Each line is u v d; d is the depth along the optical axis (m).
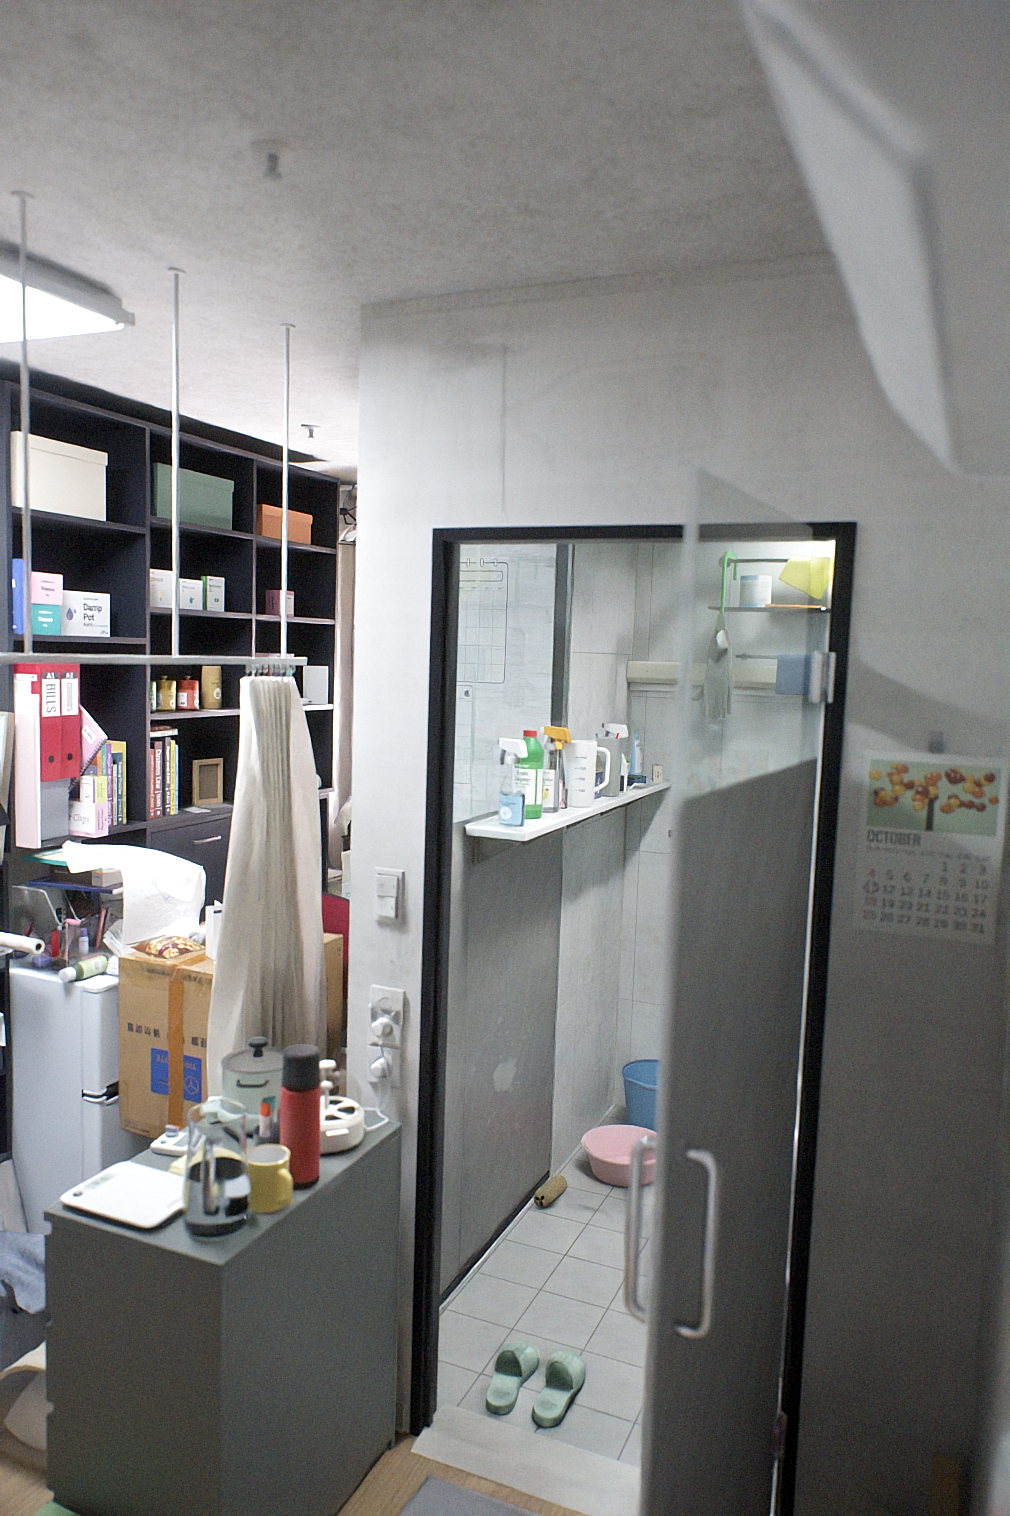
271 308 2.369
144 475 3.361
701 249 1.945
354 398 3.202
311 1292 2.089
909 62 0.393
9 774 2.931
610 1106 4.351
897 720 1.962
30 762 2.957
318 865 2.612
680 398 2.070
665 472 2.093
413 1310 2.471
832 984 2.045
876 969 2.011
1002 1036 1.891
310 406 3.329
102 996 2.932
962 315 0.593
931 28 0.389
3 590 2.918
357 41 1.313
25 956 3.156
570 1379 2.635
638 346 2.094
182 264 2.111
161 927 3.138
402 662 2.353
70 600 3.206
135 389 3.179
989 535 1.878
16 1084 3.061
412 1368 2.485
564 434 2.167
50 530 3.374
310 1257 2.077
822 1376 2.113
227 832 3.847
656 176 1.655
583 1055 3.988
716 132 1.510
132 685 3.446
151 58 1.367
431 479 2.290
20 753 2.968
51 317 2.274
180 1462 1.894
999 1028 1.935
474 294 2.211
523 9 1.236
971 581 1.895
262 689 2.510
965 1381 2.007
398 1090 2.445
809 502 1.992
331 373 2.917
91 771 3.260
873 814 1.976
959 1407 2.015
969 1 0.384
